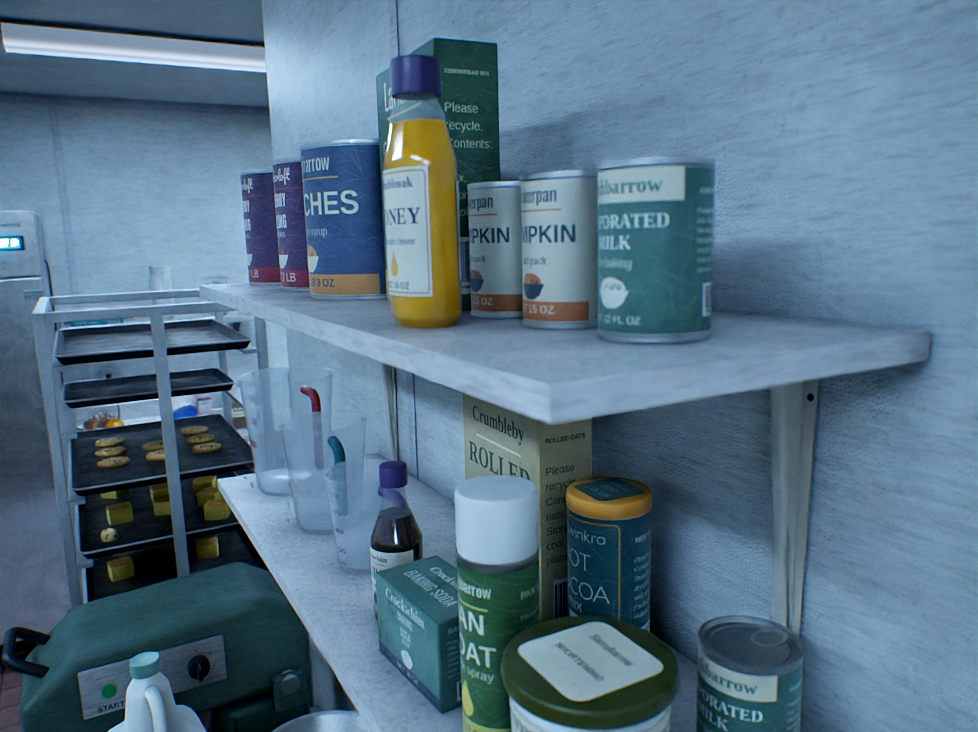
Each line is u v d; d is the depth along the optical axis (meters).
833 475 0.569
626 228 0.460
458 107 0.673
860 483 0.549
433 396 1.204
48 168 3.802
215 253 4.245
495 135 0.692
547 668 0.498
